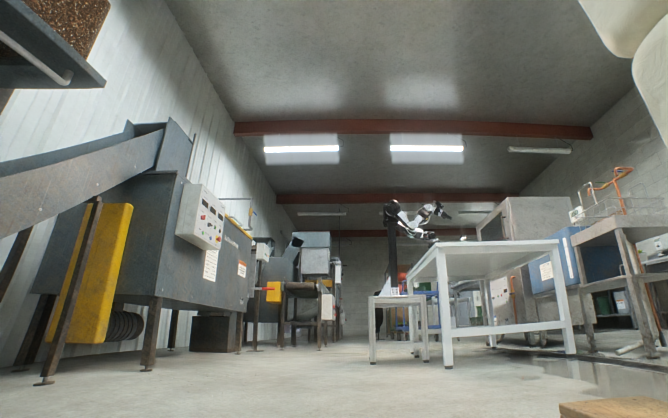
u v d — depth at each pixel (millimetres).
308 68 4191
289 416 817
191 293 1981
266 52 3886
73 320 1454
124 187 1799
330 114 5167
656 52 513
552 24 3475
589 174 5528
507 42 3761
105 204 1685
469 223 10733
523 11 3332
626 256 1629
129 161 1701
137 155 1771
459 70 4254
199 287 2096
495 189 8105
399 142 6005
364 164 6787
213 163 4504
